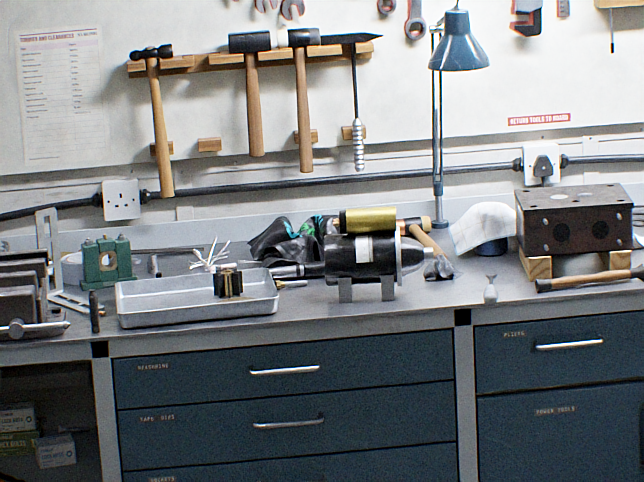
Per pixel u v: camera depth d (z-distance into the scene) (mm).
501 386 3895
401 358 3865
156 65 4306
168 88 4367
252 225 4442
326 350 3849
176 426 3860
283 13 4323
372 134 4427
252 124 4343
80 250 4353
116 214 4405
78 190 4425
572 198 3988
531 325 3871
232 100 4385
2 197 4414
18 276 3738
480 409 3902
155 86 4311
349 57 4370
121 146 4388
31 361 3807
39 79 4339
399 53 4391
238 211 4465
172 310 3815
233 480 3894
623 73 4441
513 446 3925
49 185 4414
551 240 3934
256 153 4357
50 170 4387
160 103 4321
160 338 3817
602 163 4507
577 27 4409
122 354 3819
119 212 4405
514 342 3876
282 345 3840
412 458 3913
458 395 3892
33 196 4420
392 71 4399
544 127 4455
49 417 4538
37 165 4382
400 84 4407
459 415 3901
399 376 3873
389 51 4388
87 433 4425
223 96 4381
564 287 3892
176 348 3824
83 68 4342
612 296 3872
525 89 4432
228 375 3845
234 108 4389
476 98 4427
